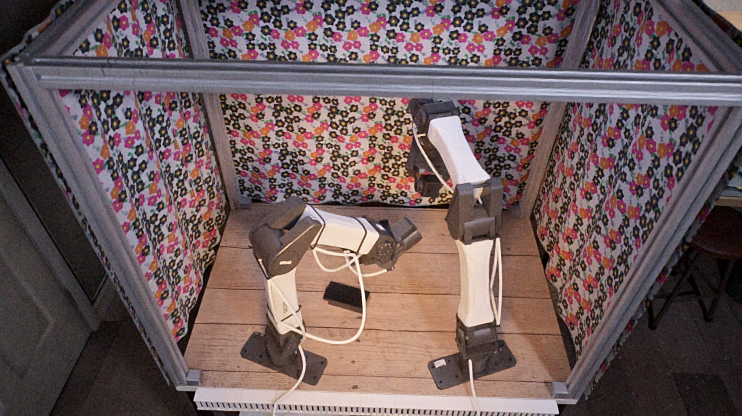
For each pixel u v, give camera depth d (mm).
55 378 1940
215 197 1441
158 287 1101
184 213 1241
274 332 1117
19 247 1717
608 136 1057
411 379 1175
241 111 1369
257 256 970
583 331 1190
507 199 1552
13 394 1719
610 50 1068
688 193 713
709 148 680
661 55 885
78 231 2041
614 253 1045
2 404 1674
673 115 842
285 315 1062
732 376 2063
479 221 1009
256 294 1340
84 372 2045
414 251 1452
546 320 1292
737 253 1884
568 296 1249
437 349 1230
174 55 1131
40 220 1812
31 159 1753
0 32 1588
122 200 925
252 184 1558
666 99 610
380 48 1237
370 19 1189
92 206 765
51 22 707
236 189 1509
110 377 2031
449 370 1180
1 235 1633
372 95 618
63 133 674
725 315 2271
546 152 1379
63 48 677
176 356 1102
